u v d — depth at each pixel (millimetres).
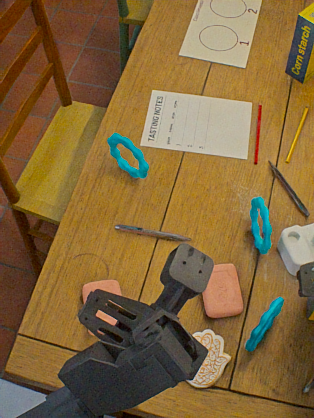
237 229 1075
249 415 898
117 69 2318
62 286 1011
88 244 1055
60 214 1453
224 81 1265
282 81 1269
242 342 962
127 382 548
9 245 1904
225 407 905
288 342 962
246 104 1230
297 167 1149
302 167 1149
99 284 986
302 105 1234
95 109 1629
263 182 1129
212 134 1186
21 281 1837
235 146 1171
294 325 978
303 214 1093
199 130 1191
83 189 1116
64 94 1595
